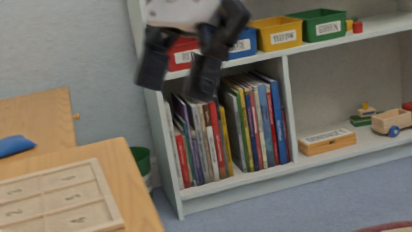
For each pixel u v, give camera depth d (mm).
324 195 1905
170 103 2119
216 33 511
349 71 2288
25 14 1925
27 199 900
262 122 1931
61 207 849
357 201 1829
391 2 2265
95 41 2009
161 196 2100
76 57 2005
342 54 2262
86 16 1980
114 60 2043
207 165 1914
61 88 1901
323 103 2291
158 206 2021
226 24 530
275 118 1937
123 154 1052
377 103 2359
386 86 2351
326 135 2075
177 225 1859
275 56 1861
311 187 1980
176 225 1860
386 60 2322
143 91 2099
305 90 2256
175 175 1843
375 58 2306
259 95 1904
